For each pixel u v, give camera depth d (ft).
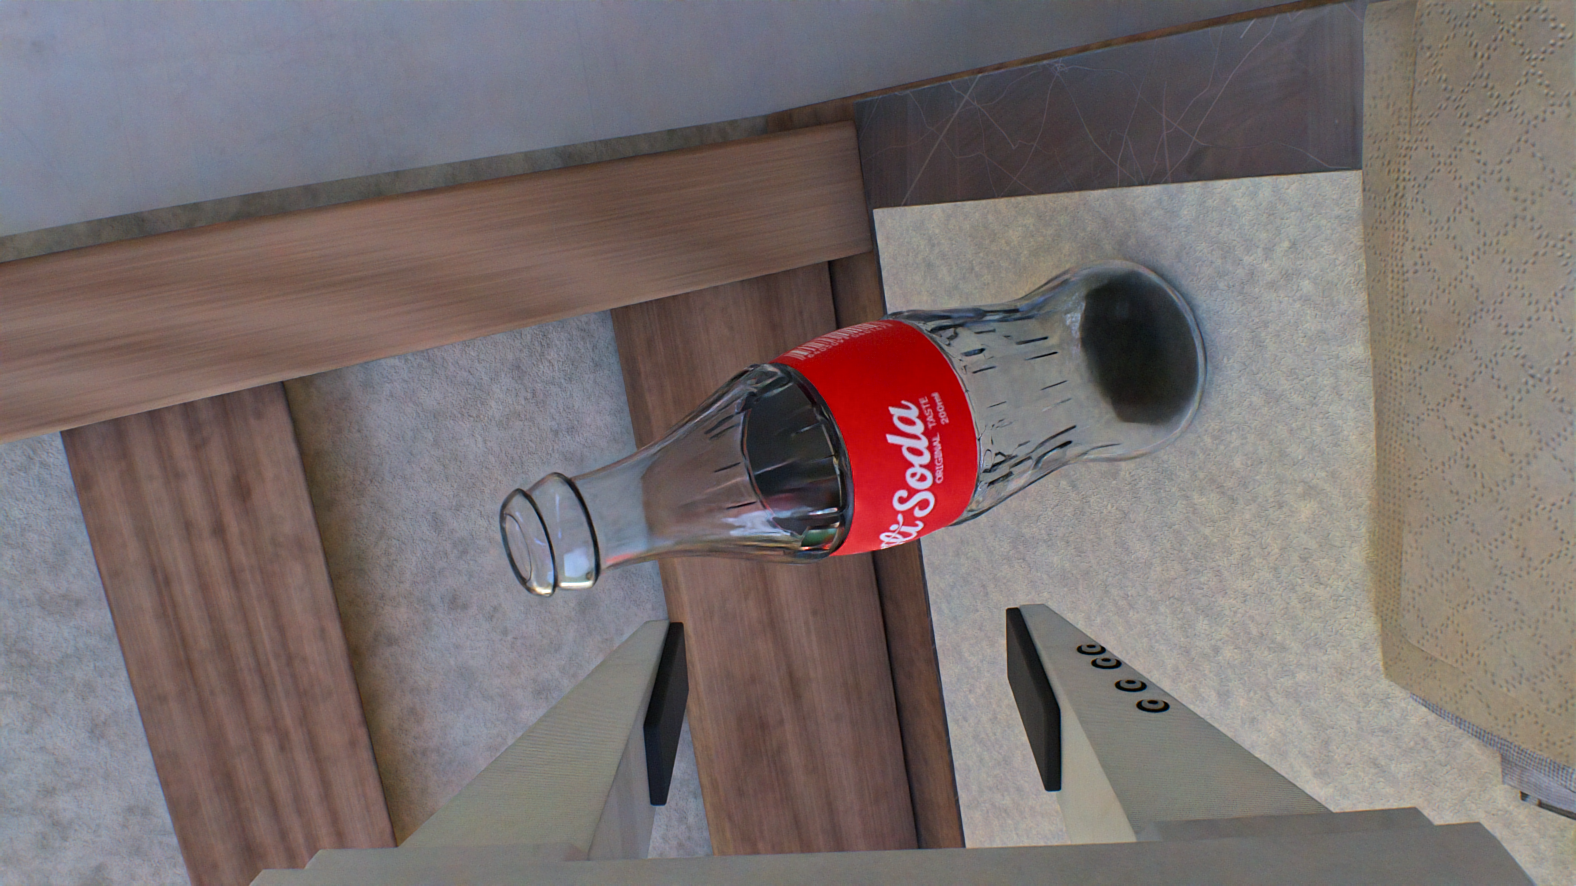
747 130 1.592
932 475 0.917
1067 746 0.506
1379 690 0.995
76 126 1.230
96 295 1.068
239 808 1.246
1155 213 1.070
